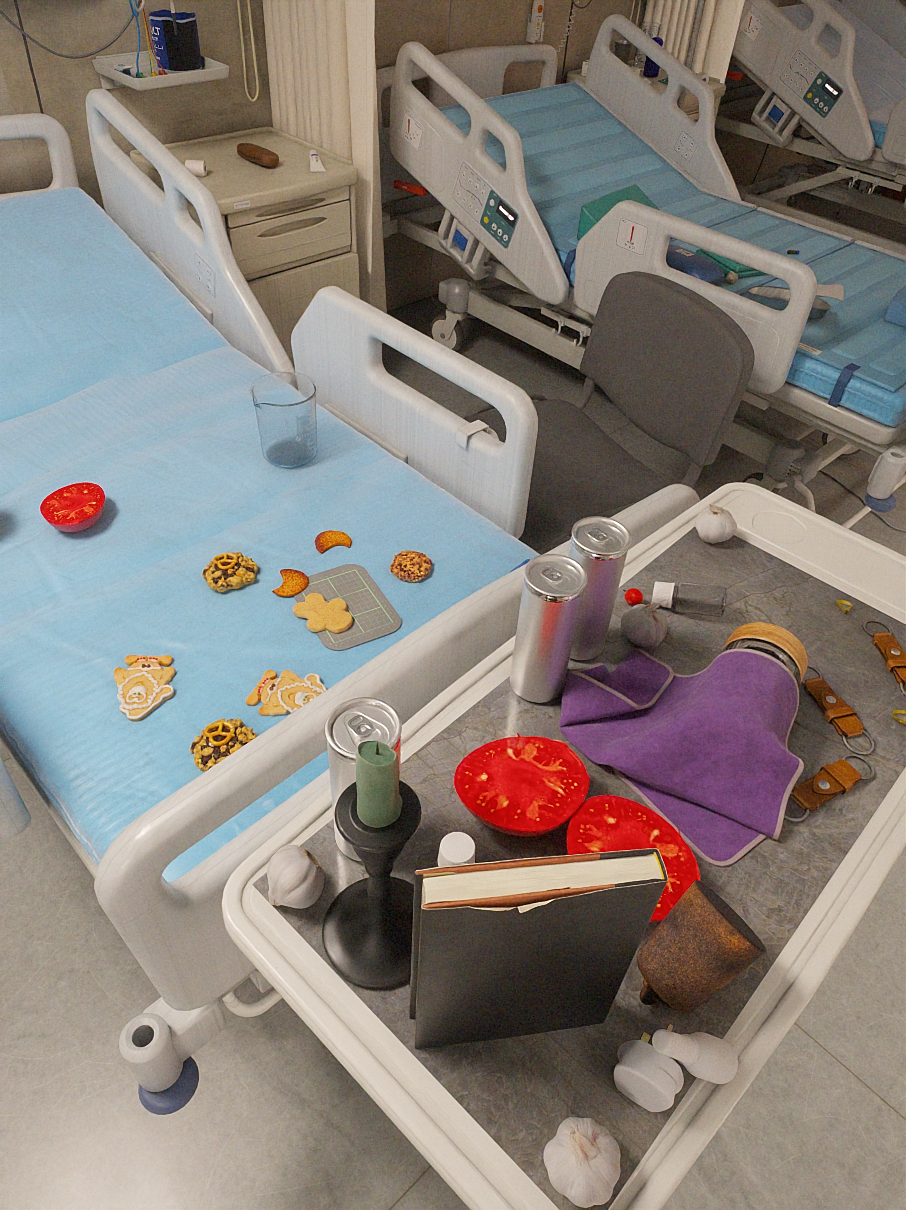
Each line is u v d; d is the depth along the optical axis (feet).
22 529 4.827
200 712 3.944
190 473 5.290
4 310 6.189
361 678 2.920
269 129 8.911
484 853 2.476
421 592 4.612
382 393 5.618
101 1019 4.895
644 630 3.026
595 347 6.887
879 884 2.465
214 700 3.997
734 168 15.753
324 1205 4.309
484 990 1.880
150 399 5.888
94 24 7.494
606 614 2.899
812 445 9.769
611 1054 2.095
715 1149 4.578
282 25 8.208
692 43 9.783
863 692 3.010
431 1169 4.445
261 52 8.629
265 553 4.781
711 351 5.931
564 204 8.881
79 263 6.662
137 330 6.385
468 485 5.382
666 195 9.584
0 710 3.956
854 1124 4.700
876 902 5.673
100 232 6.940
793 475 7.909
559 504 6.059
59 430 5.557
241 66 8.566
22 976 5.046
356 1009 2.143
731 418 5.951
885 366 6.872
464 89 8.061
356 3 7.543
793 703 2.712
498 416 6.841
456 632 3.096
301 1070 4.755
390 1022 2.123
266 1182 4.367
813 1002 5.173
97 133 6.948
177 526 4.906
